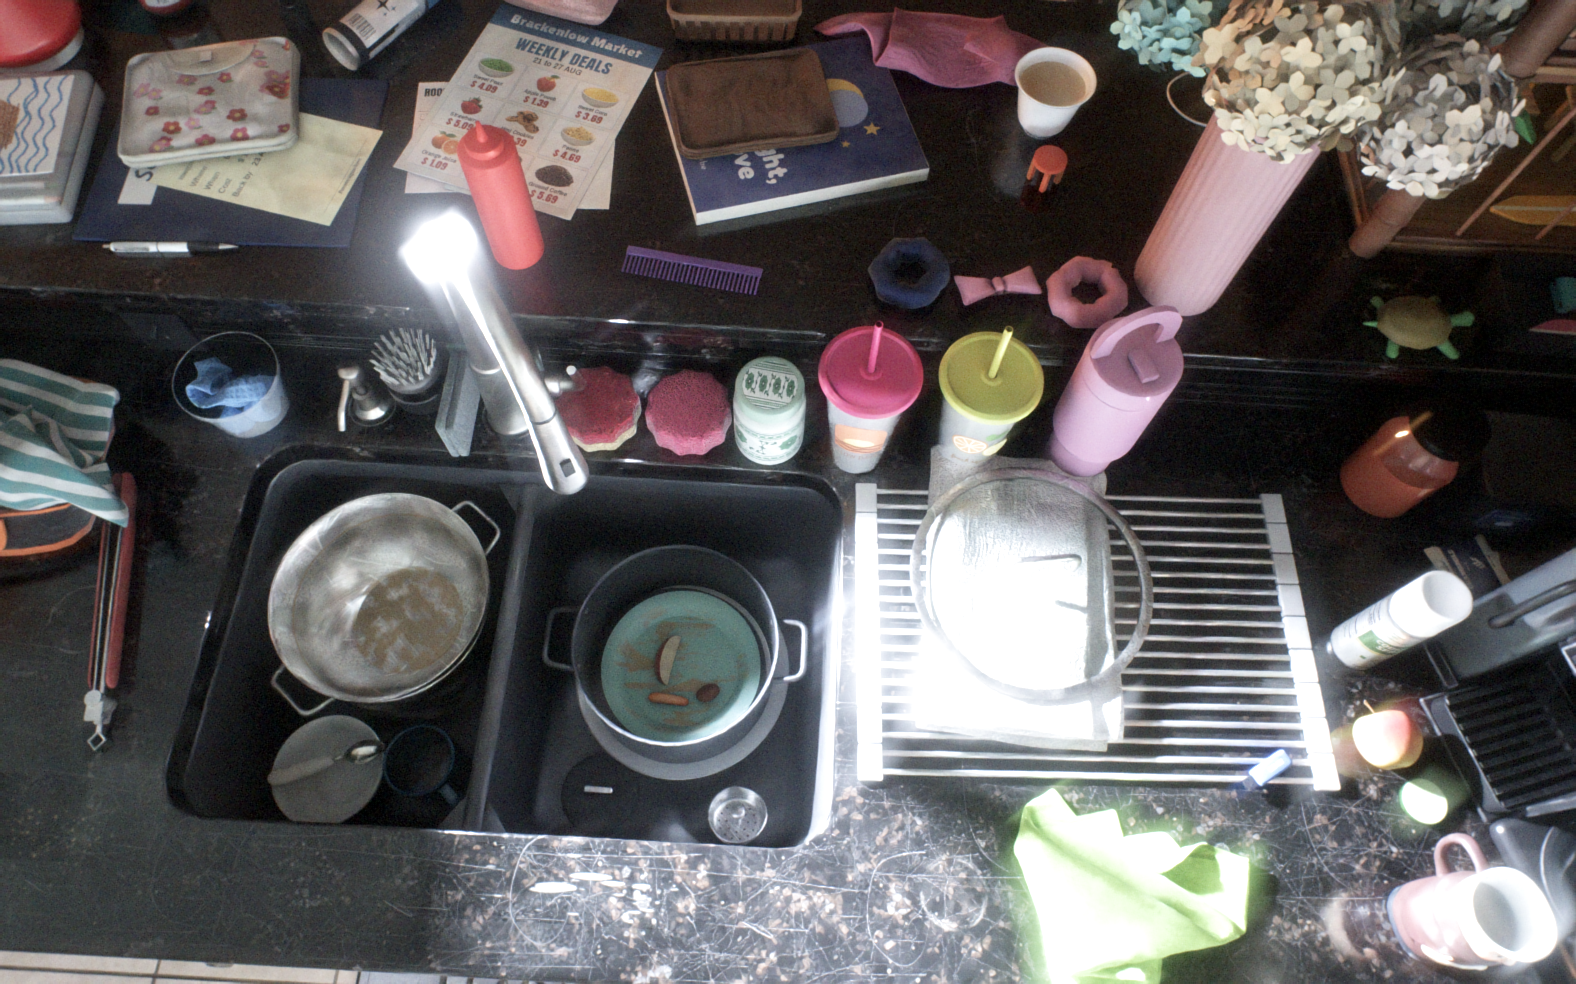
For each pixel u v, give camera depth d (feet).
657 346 3.973
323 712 4.360
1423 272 3.826
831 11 4.322
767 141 3.866
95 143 3.937
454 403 3.817
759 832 4.087
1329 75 2.434
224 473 3.930
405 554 4.384
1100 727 3.521
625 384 3.989
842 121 3.978
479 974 3.234
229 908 3.297
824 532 4.305
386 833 3.402
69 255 3.719
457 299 3.305
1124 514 3.927
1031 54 3.905
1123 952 3.230
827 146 3.924
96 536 3.812
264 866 3.351
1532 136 3.554
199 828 3.395
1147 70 4.223
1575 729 3.515
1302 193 3.970
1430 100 2.549
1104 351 3.322
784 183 3.844
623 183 3.914
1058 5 4.368
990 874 3.390
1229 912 3.339
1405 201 3.578
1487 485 3.663
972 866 3.400
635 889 3.347
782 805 4.249
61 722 3.528
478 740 3.746
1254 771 3.500
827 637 4.081
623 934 3.290
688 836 4.175
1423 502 3.806
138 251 3.733
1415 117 2.566
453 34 4.217
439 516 4.209
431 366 3.877
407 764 4.223
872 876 3.380
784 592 4.635
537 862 3.375
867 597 3.753
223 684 3.793
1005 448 4.051
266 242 3.747
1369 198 3.850
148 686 3.586
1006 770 3.532
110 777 3.456
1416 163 2.613
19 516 3.603
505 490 4.183
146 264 3.710
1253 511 3.962
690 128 3.888
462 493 4.290
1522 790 3.495
